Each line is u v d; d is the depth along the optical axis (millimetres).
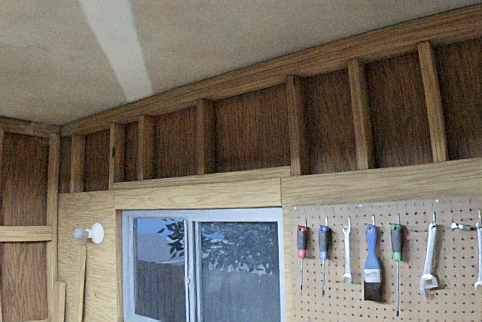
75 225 2167
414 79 1171
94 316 1950
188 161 1763
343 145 1301
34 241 2254
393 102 1208
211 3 1022
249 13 1083
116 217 1937
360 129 1191
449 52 1106
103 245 1961
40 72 1469
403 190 1069
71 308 2111
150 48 1304
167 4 1018
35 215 2289
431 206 990
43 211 2337
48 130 2356
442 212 989
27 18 1033
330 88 1360
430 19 1072
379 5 1032
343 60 1253
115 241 1907
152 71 1526
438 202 980
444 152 1019
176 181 1685
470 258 902
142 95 1844
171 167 1830
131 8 1029
